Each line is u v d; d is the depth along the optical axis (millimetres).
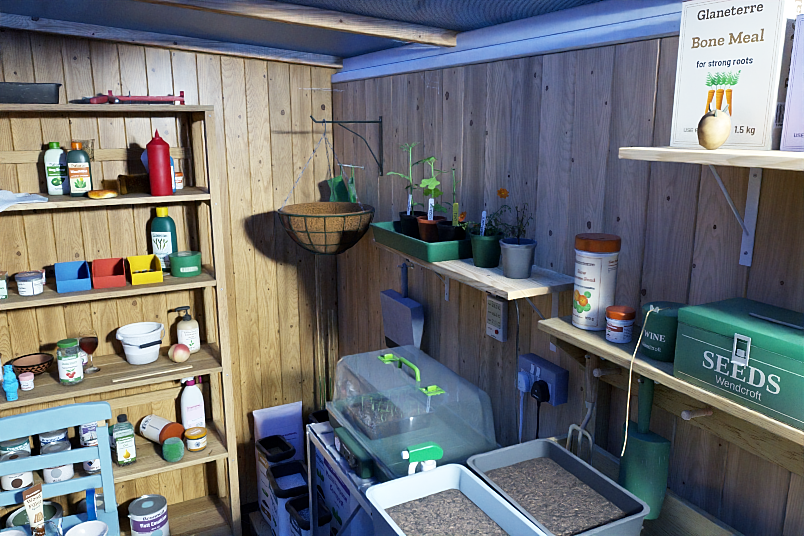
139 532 2620
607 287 1368
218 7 1690
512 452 1461
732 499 1260
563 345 1438
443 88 2061
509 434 1928
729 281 1218
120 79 2528
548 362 1715
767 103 999
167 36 2516
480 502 1316
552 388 1650
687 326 1101
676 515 1302
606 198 1477
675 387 1132
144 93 2574
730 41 1038
